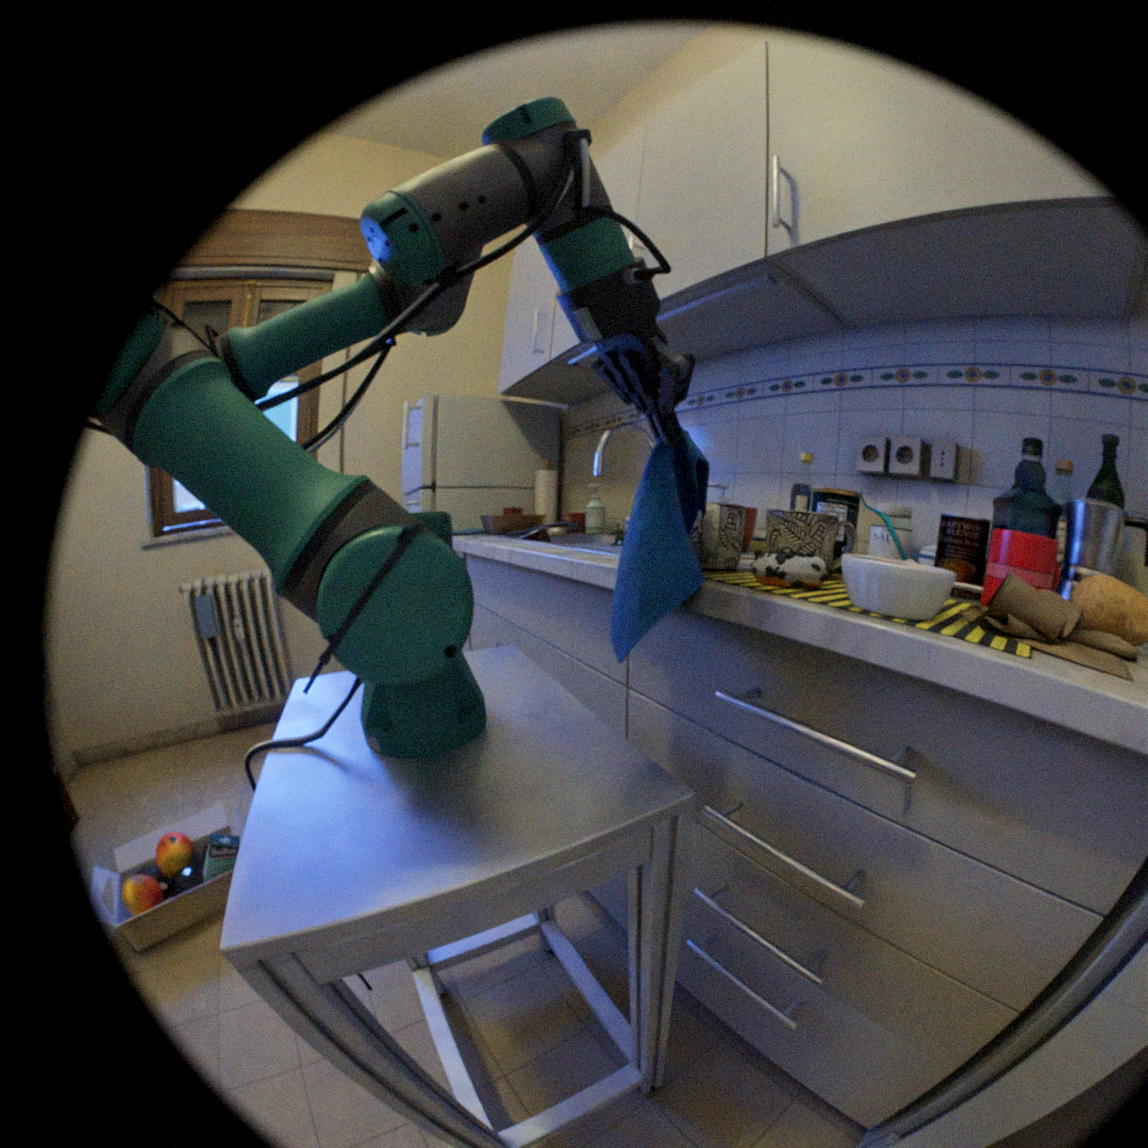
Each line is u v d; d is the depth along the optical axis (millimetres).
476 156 127
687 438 376
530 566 679
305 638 1668
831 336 774
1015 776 249
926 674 259
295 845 198
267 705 1499
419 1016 607
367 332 218
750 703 381
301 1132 291
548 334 1058
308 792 249
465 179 130
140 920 431
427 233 140
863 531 846
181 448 112
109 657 910
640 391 321
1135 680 197
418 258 149
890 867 337
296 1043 444
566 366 1131
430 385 1739
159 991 362
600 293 232
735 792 473
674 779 331
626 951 867
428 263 157
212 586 1203
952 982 290
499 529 1233
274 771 261
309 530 160
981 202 276
